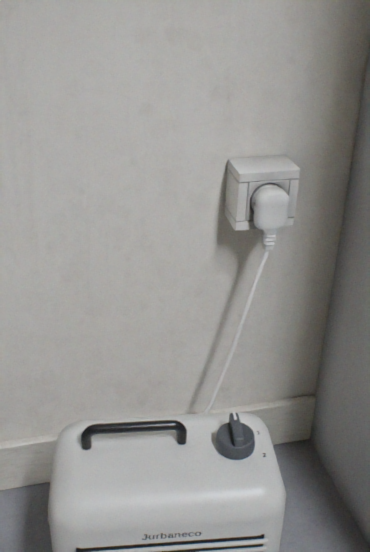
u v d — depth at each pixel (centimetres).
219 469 63.1
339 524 85.2
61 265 75.1
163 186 73.4
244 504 61.3
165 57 66.6
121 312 80.2
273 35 68.1
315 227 81.0
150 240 76.3
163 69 67.1
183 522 60.9
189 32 65.9
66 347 80.7
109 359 83.2
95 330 80.5
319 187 78.3
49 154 68.5
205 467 63.3
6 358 79.4
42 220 71.9
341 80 72.3
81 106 66.9
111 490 60.9
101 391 85.4
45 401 84.0
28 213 71.1
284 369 91.2
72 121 67.4
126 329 81.6
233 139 72.7
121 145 69.9
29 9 61.4
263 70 69.7
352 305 80.1
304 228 80.6
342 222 80.5
